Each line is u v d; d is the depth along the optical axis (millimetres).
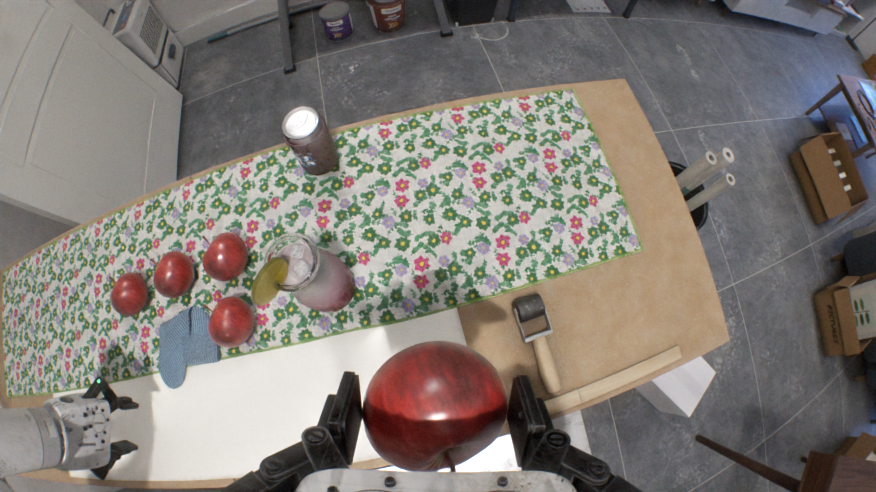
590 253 578
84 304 541
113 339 528
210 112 1561
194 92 1597
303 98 1570
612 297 562
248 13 1673
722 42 1774
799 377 1268
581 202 598
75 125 857
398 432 161
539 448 136
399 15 1571
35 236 812
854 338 1073
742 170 1529
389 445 164
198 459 487
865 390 1219
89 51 899
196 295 552
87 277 555
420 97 1570
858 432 1155
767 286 1381
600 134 633
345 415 150
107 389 372
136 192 1169
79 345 521
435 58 1628
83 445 293
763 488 1138
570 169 612
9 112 557
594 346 543
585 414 1261
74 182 850
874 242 1043
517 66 1625
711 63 1709
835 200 1269
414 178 604
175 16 1478
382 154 614
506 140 622
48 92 718
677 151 1536
